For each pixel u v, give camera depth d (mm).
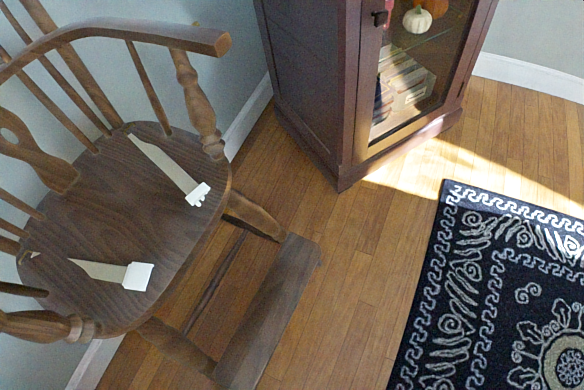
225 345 856
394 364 768
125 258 396
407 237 939
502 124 1099
